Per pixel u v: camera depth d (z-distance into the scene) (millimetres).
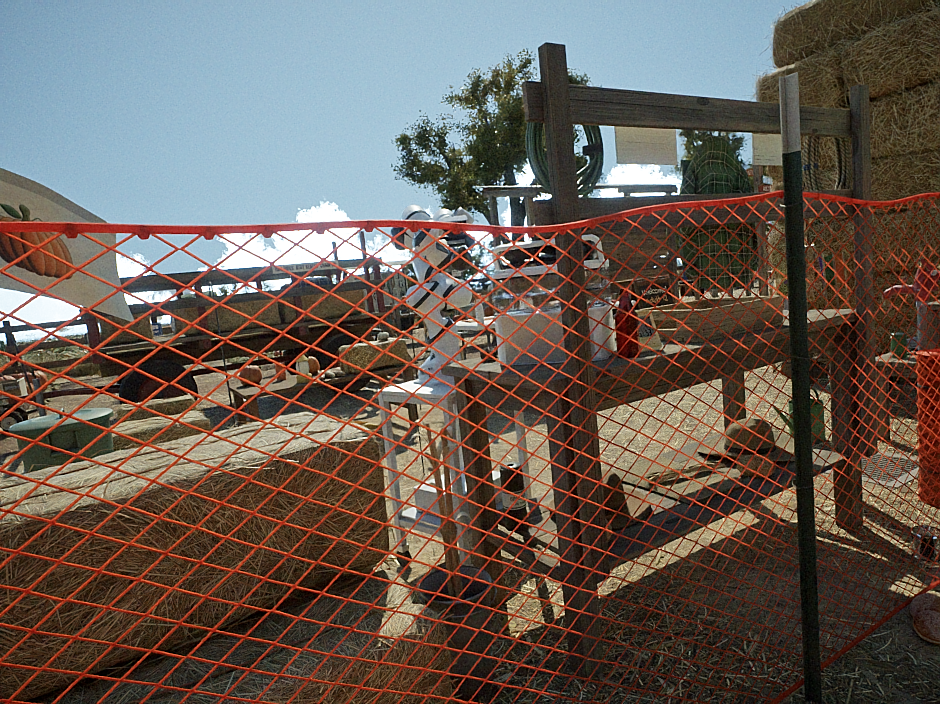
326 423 1557
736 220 1803
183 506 1196
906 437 3274
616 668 1664
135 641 1158
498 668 1719
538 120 1413
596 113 1500
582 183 1564
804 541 1418
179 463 1242
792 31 4730
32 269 1791
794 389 1369
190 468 1228
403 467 3749
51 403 8795
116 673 1180
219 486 1230
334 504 1375
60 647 1089
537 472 3377
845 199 1455
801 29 4672
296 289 6279
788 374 5185
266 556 1288
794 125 1286
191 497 1201
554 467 1589
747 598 1930
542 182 1488
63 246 1799
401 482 3463
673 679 1596
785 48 4791
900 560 2055
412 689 1214
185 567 1206
